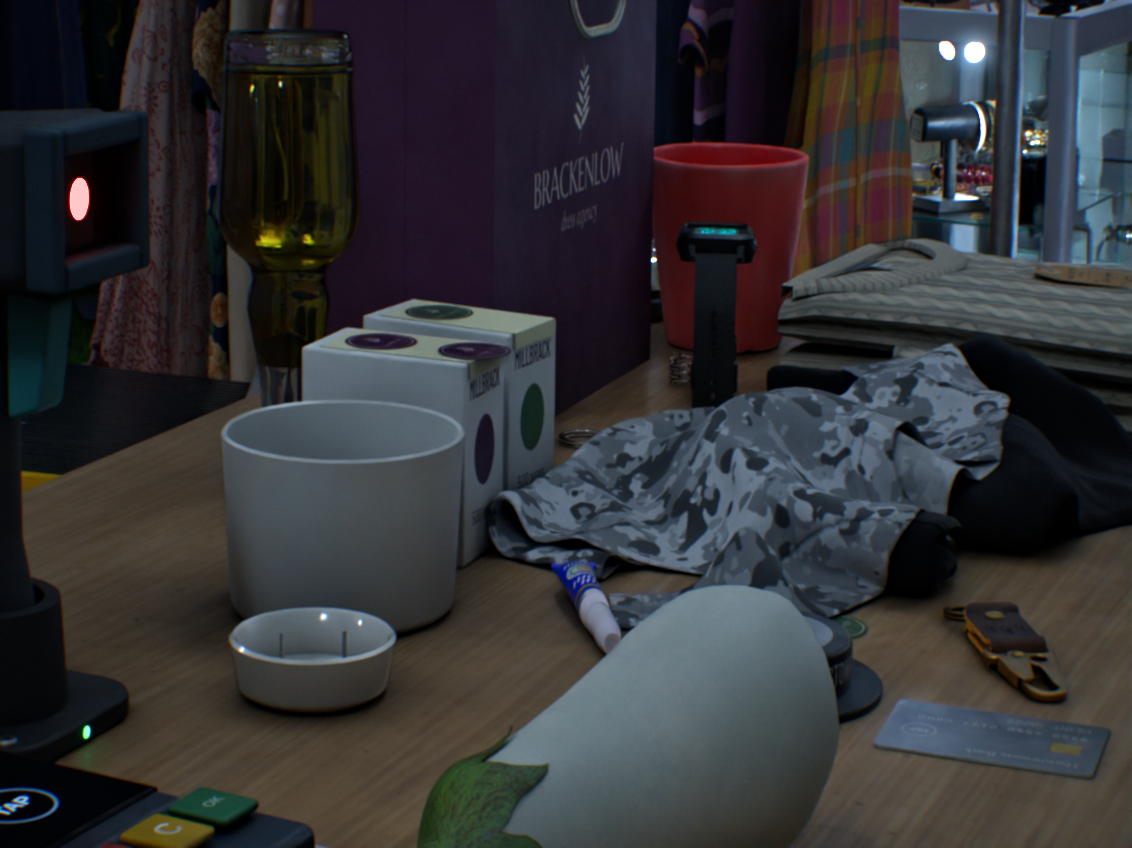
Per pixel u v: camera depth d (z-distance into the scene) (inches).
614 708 32.80
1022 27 122.81
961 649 44.36
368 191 56.32
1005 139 123.44
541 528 49.36
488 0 54.67
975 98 212.19
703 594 34.22
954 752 39.56
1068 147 172.03
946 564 47.35
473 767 32.01
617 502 50.68
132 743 39.24
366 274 56.60
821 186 124.66
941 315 59.37
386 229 56.30
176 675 42.18
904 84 219.47
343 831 36.22
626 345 63.68
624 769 32.39
